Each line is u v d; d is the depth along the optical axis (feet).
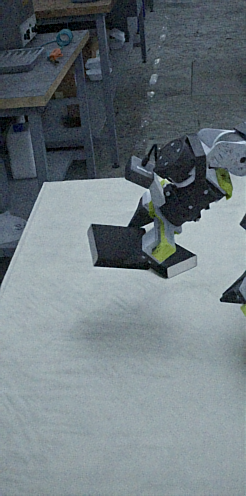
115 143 12.603
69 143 12.679
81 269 4.765
